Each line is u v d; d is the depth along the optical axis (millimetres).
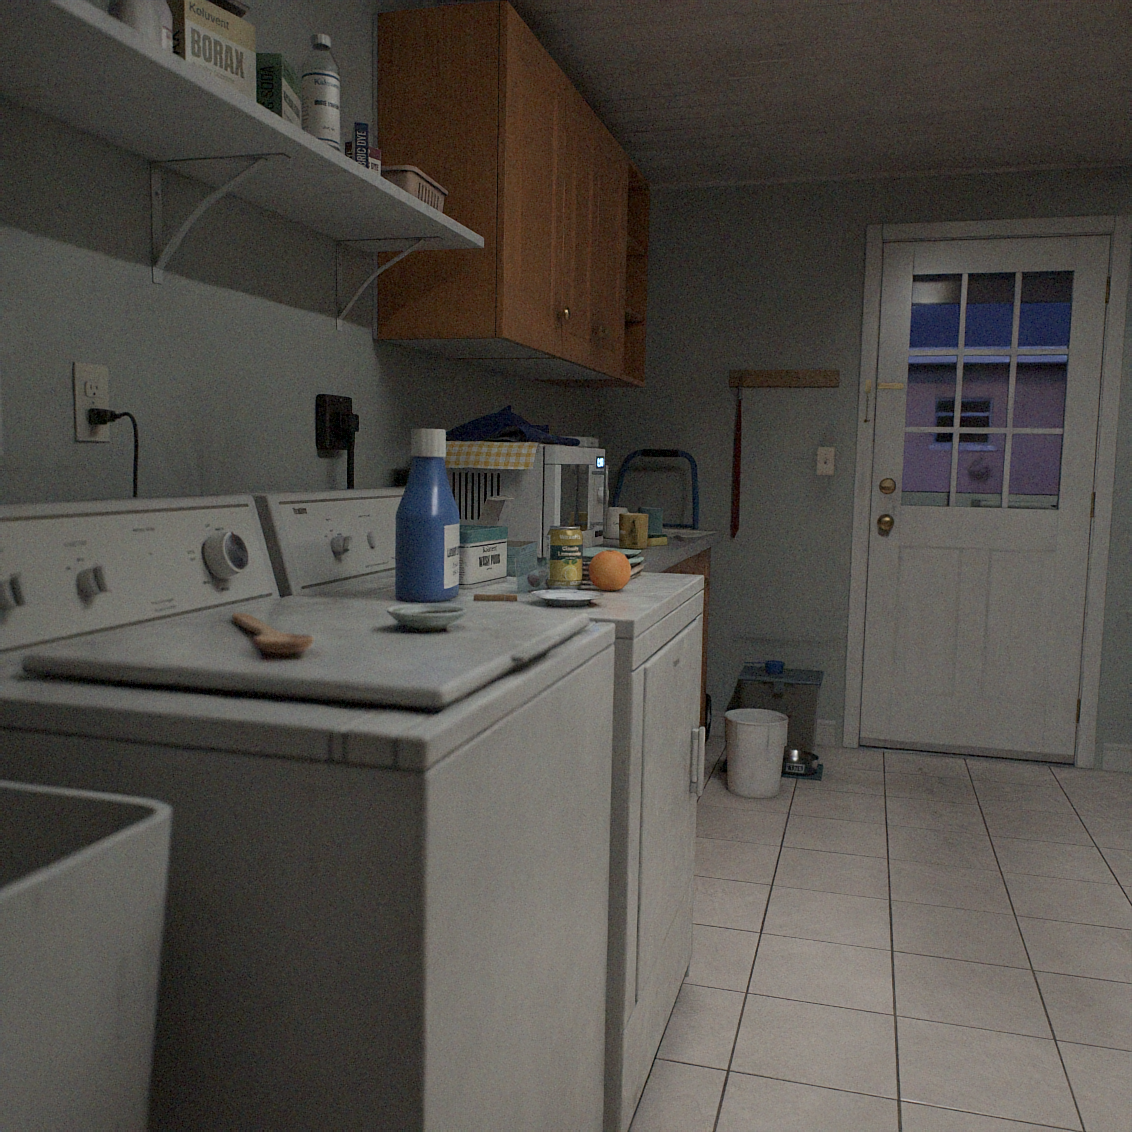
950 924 2677
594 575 1889
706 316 4356
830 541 4306
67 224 1518
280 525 1732
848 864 3069
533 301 2567
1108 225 3911
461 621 1361
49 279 1490
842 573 4305
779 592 4381
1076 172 3938
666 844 1905
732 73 3104
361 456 2427
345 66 2271
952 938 2598
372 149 2011
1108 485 3993
